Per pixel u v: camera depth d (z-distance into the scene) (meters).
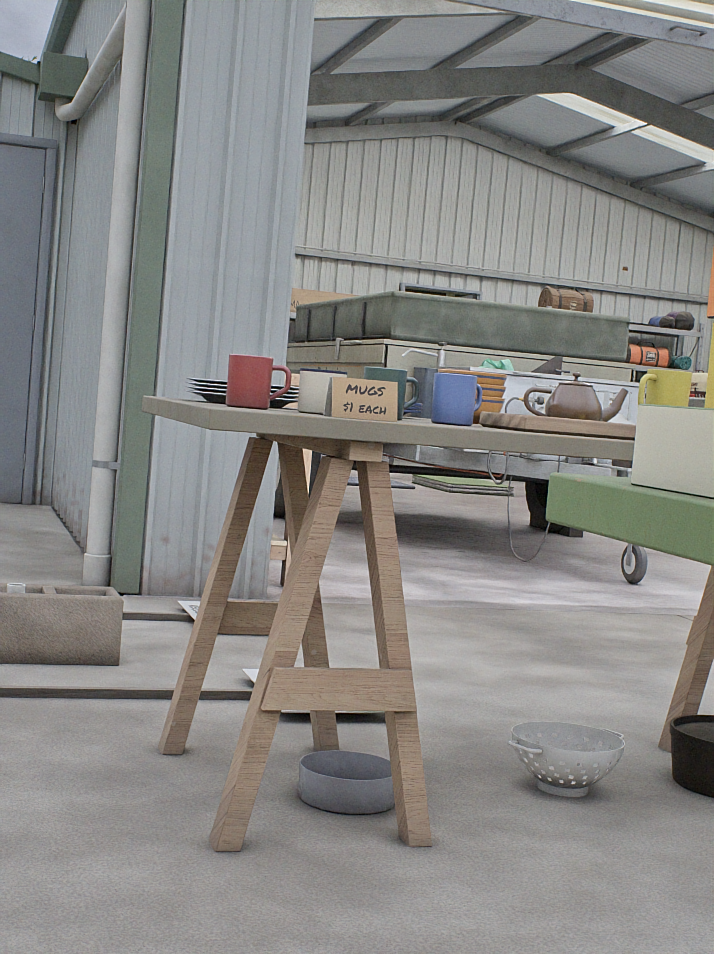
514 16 9.819
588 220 15.029
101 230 6.030
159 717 3.077
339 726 3.138
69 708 3.087
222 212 4.730
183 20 4.634
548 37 10.730
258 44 4.733
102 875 2.078
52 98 7.245
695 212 15.280
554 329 7.344
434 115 14.359
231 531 2.777
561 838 2.452
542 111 13.463
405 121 14.266
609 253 15.146
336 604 4.940
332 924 1.964
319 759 2.649
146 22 4.711
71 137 7.454
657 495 0.773
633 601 5.704
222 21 4.688
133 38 4.696
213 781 2.620
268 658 2.244
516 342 7.287
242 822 2.234
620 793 2.778
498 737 3.162
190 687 2.781
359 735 3.071
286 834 2.345
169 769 2.675
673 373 2.985
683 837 2.518
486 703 3.513
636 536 0.793
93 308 6.056
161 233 4.663
